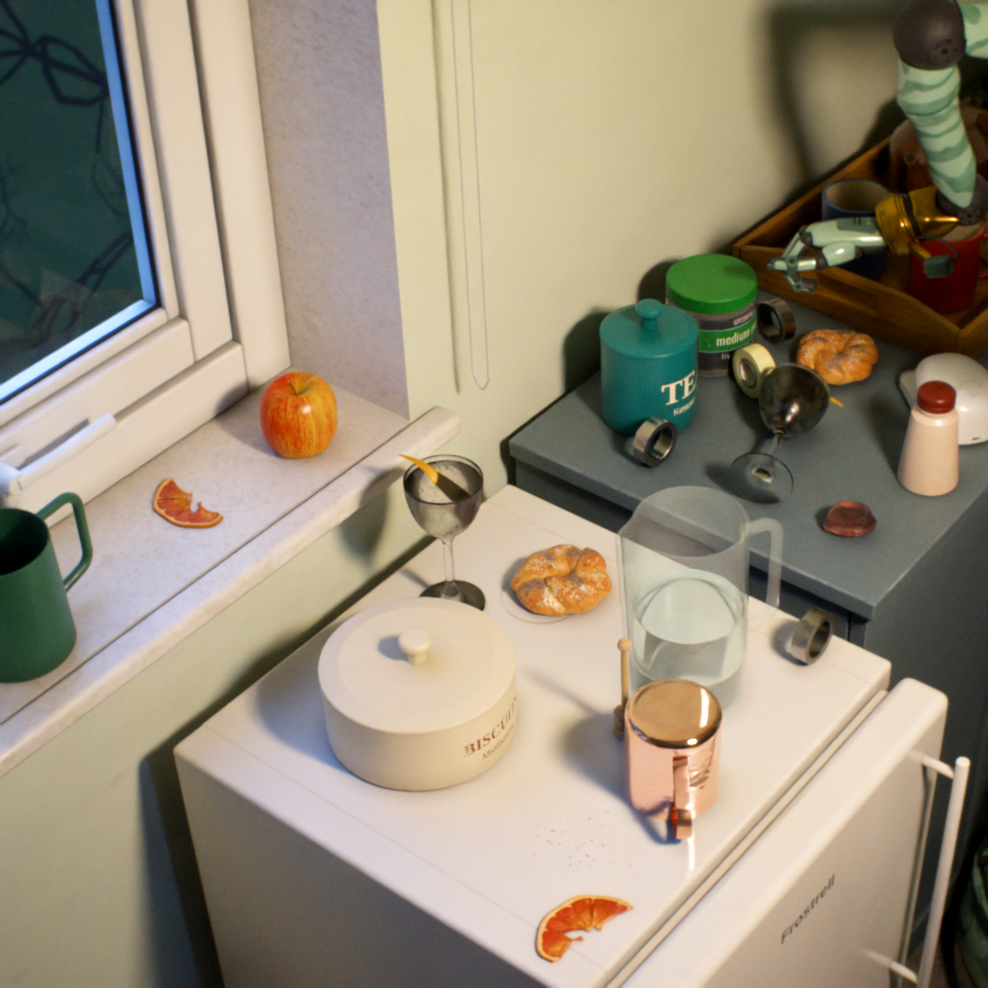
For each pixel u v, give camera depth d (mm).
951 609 2040
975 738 2304
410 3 1660
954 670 2131
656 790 1594
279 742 1706
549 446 2002
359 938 1656
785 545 1861
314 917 1693
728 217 2253
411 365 1862
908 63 1787
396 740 1614
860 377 2060
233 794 1670
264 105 1793
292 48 1725
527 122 1864
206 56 1714
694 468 1963
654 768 1580
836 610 1839
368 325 1861
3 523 1631
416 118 1727
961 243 2098
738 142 2207
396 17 1652
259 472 1838
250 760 1690
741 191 2255
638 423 1993
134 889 1818
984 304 2168
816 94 2315
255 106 1789
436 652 1674
